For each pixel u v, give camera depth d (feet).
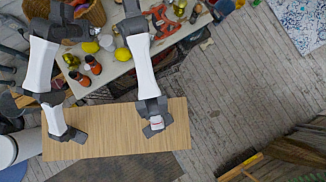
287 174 3.217
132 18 1.170
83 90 2.458
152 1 2.567
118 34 2.454
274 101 4.448
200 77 4.553
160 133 2.540
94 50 2.361
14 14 2.415
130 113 2.579
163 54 4.426
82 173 4.367
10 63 2.962
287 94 4.457
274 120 4.401
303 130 3.778
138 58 1.148
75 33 1.699
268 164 3.744
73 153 2.540
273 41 4.604
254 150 3.915
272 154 3.441
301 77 4.492
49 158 2.541
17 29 2.534
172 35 2.508
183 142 2.520
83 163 4.396
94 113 2.591
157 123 1.701
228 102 4.471
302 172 3.074
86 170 4.372
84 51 2.514
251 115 4.426
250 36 4.632
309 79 4.483
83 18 2.075
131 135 2.547
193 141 4.394
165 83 4.559
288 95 4.454
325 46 4.558
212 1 4.420
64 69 2.494
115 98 4.403
